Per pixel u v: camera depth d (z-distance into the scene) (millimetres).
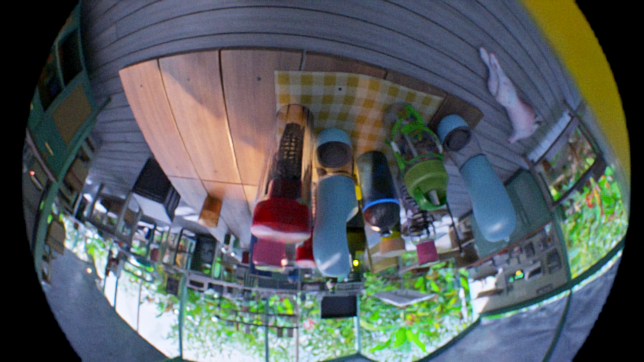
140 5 323
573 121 631
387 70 265
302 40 778
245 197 551
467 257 2728
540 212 1223
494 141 1328
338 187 272
